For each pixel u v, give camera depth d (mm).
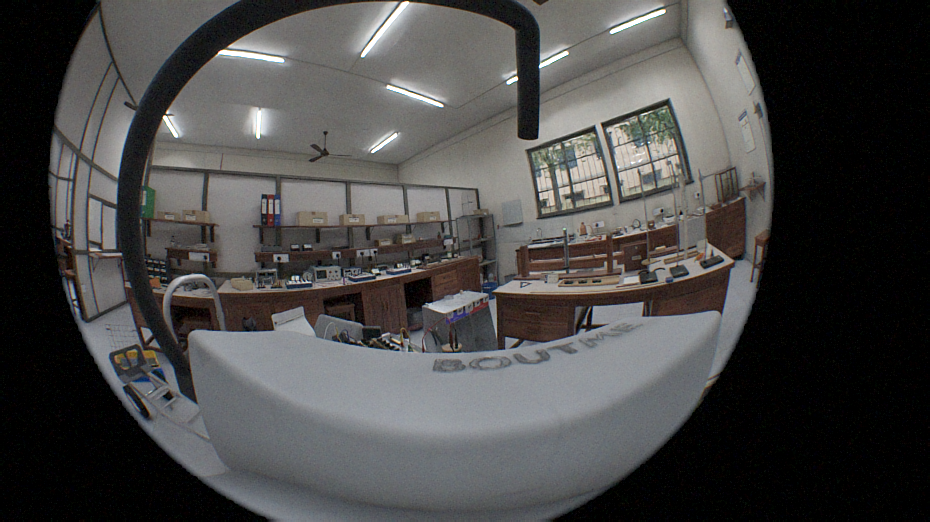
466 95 3859
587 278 1255
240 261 2088
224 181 2159
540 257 3098
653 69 1846
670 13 901
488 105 4231
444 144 5906
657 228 1670
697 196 1319
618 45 2071
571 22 1953
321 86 3191
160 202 1531
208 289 1542
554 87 3510
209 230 1924
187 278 533
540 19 2032
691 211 1420
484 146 4880
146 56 1150
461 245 4321
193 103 2587
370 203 3359
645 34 1592
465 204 4647
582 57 2576
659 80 1793
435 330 1301
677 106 1580
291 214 2628
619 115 2537
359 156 6522
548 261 1907
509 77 3312
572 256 2672
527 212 3966
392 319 2388
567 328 1100
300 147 5354
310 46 2338
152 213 1378
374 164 7103
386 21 2131
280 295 1755
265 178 2507
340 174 6339
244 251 2151
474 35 2434
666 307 556
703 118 1139
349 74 3029
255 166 4901
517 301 1471
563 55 2533
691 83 1225
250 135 4247
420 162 6665
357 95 3590
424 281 3014
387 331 2301
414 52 2731
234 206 2190
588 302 1033
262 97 3103
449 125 5052
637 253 1013
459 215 4464
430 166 6303
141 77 1371
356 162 6735
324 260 2748
